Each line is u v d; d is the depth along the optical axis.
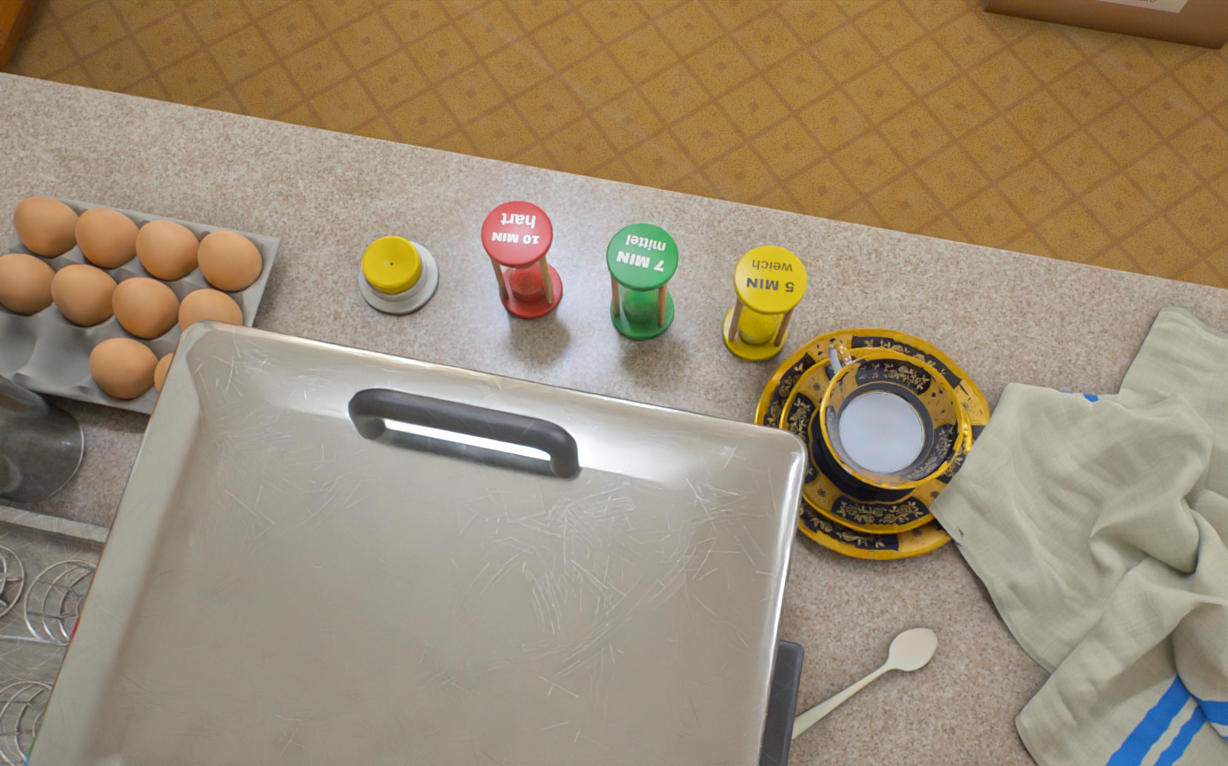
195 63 1.836
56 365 0.745
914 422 0.702
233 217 0.792
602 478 0.508
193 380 0.529
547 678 0.478
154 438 0.520
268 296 0.772
